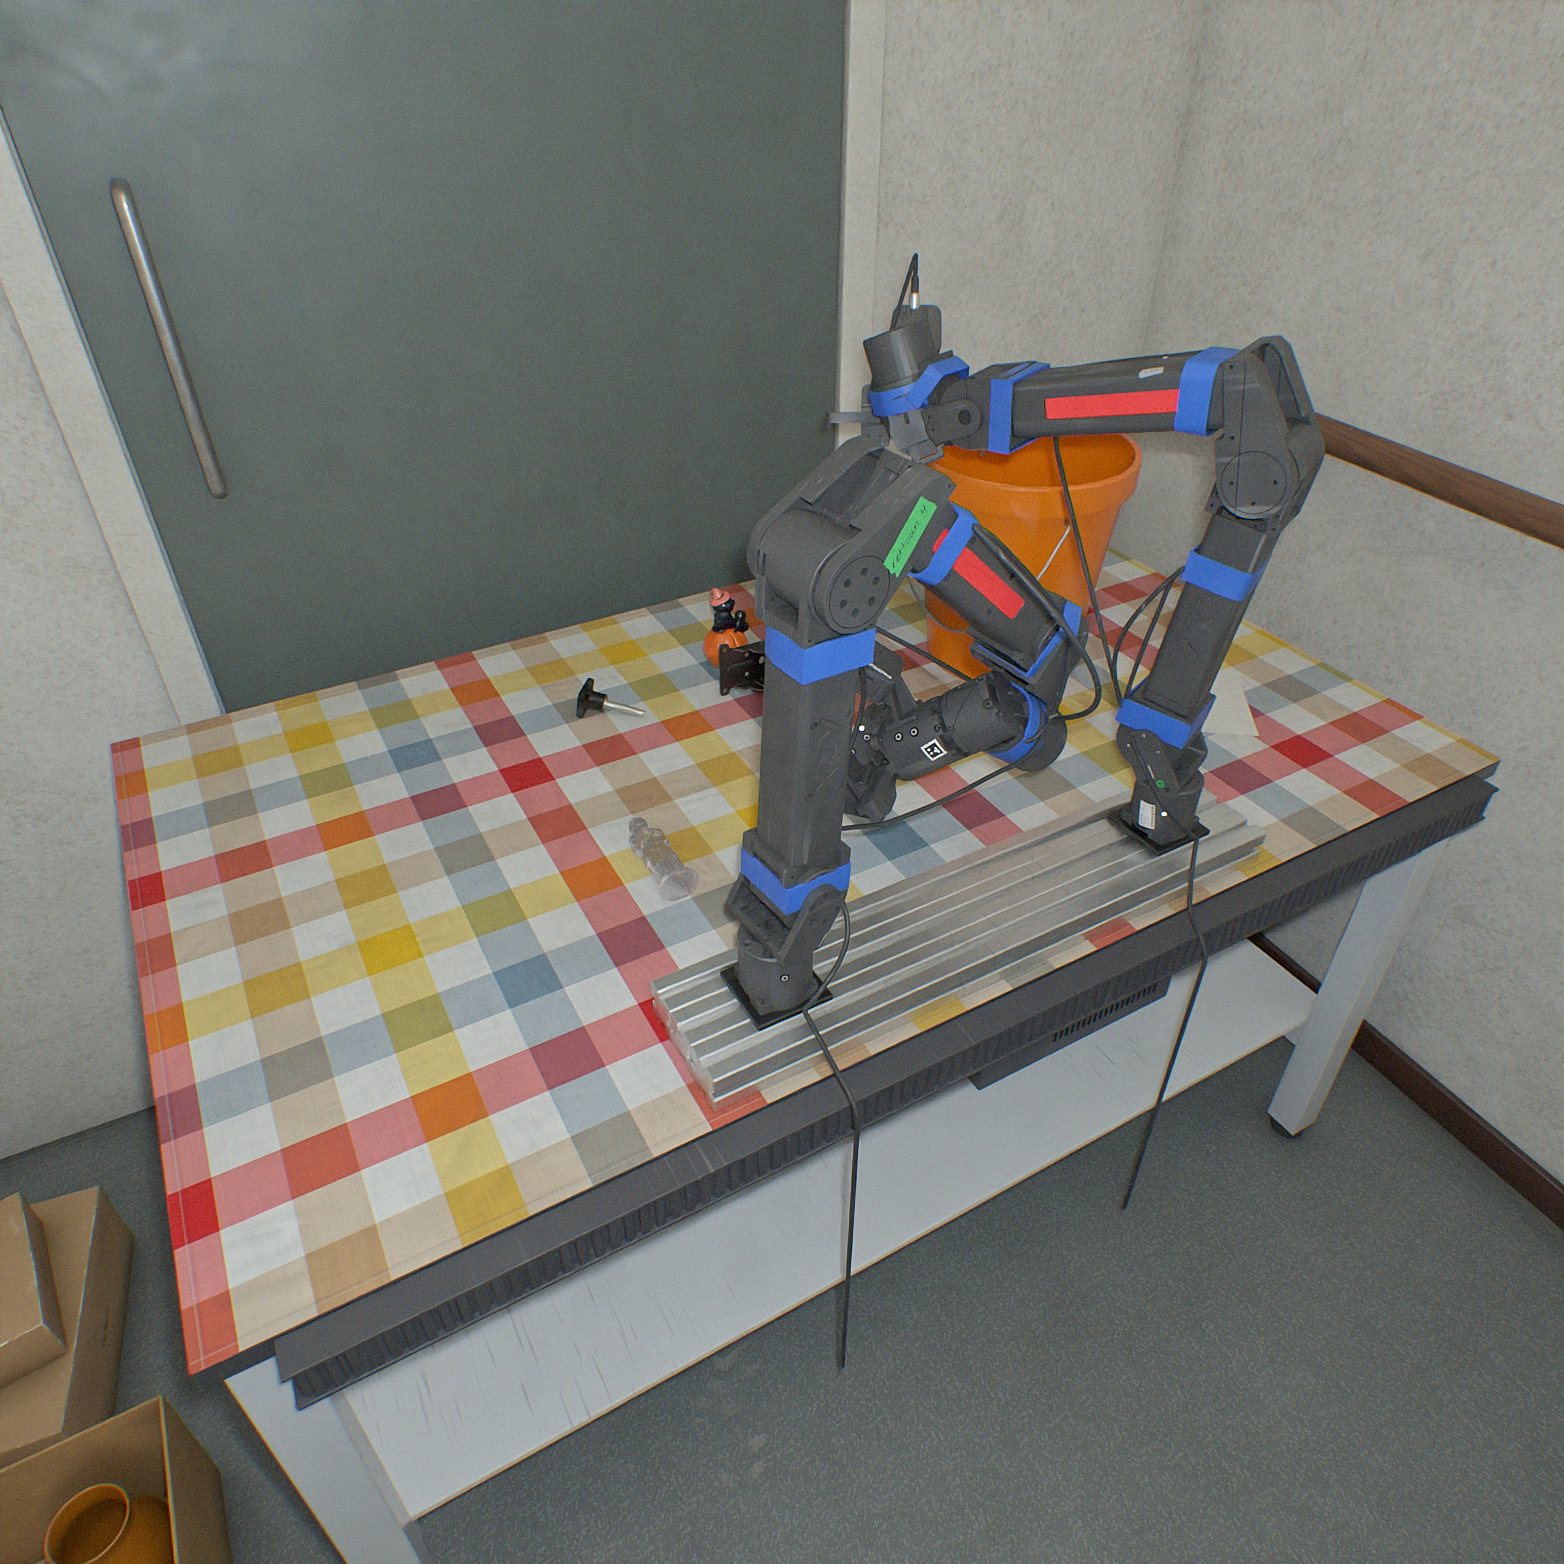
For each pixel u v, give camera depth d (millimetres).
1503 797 1458
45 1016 1543
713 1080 843
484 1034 930
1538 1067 1522
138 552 1258
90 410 1163
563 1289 1234
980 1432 1335
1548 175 1208
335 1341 728
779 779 785
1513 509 1259
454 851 1119
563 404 1400
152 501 1244
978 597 781
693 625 1494
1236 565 884
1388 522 1495
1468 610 1429
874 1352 1411
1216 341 1666
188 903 1058
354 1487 890
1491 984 1552
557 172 1252
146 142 1071
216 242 1141
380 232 1204
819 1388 1376
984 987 970
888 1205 1317
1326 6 1375
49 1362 1274
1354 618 1585
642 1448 1320
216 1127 856
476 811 1171
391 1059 909
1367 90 1359
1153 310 1759
